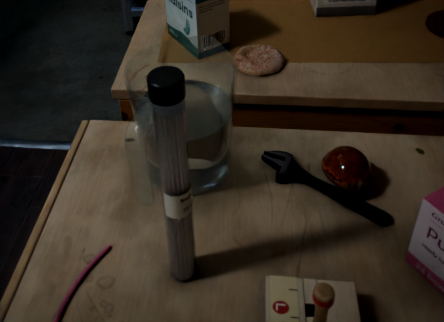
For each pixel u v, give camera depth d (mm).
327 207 569
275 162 615
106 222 570
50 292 505
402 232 537
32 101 2242
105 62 2459
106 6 2930
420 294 480
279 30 881
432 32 844
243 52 809
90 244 548
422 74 756
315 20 901
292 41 850
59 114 2157
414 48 812
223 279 505
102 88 2289
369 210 554
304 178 594
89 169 639
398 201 570
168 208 445
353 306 444
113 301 493
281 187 596
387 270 502
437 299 475
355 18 898
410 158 621
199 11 776
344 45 831
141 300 492
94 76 2369
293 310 444
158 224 564
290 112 761
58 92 2284
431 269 480
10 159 1953
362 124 755
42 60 2507
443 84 734
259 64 783
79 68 2430
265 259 520
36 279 518
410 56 795
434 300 475
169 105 378
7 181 1861
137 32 905
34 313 488
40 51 2576
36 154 1967
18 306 495
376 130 758
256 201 582
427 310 468
